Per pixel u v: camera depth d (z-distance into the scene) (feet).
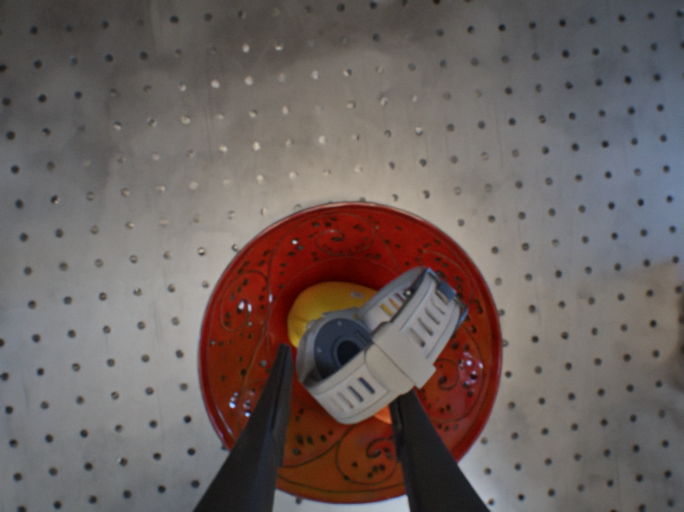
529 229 0.943
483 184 0.934
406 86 0.920
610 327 0.958
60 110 0.868
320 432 0.808
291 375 0.472
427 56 0.922
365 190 0.915
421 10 0.921
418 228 0.730
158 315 0.886
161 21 0.881
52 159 0.868
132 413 0.884
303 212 0.689
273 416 0.375
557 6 0.943
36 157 0.865
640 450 0.966
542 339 0.947
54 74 0.866
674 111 0.965
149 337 0.885
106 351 0.879
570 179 0.948
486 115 0.933
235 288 0.730
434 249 0.753
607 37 0.952
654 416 0.968
